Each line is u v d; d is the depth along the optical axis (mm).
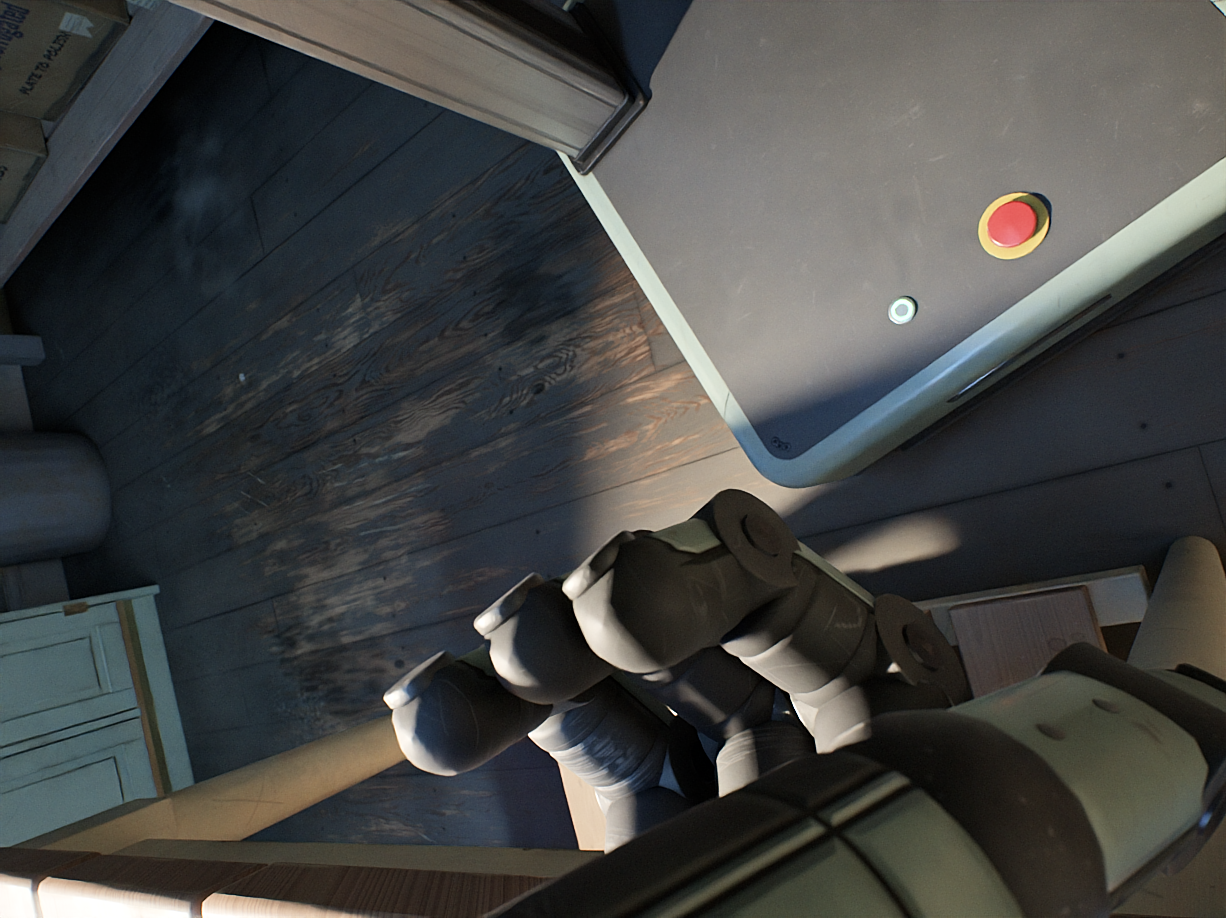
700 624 81
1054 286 586
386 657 1518
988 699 72
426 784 1483
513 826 1356
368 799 1595
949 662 100
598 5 793
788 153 694
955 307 626
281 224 1586
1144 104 544
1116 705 73
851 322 675
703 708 106
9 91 1523
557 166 1171
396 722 94
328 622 1619
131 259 1966
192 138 1750
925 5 619
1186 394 758
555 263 1190
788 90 688
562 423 1211
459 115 1276
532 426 1247
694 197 751
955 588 898
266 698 1787
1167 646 398
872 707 91
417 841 1515
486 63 645
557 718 108
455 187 1296
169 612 2023
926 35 620
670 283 775
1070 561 828
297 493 1641
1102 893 54
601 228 1135
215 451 1817
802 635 92
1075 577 702
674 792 112
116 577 2188
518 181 1217
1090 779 62
